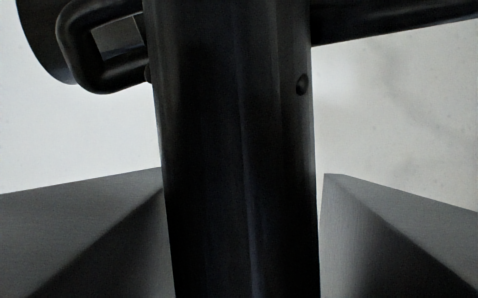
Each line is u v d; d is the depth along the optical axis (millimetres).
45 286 60
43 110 331
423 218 85
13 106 330
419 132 352
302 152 87
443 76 354
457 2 85
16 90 330
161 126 86
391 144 350
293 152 86
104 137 334
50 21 99
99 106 334
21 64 331
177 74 82
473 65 356
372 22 88
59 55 100
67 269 64
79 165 332
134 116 336
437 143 353
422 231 80
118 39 98
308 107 86
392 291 81
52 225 74
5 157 328
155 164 336
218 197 86
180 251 91
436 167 352
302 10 82
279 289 90
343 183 100
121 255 79
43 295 60
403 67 352
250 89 82
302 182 88
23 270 62
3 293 57
